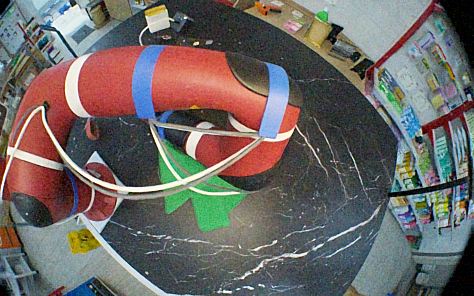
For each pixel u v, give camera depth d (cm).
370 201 52.0
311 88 62.8
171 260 41.5
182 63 15.2
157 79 15.1
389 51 62.9
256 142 18.6
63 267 89.4
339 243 46.5
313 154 54.7
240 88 16.2
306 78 64.1
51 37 165.9
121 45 61.4
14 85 83.2
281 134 20.3
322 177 52.8
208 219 45.4
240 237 45.5
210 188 48.3
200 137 32.2
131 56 14.7
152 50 15.3
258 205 48.6
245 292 40.2
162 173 48.3
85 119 50.2
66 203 22.6
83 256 102.2
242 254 44.1
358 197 52.0
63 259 93.4
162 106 17.7
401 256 123.6
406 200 104.9
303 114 58.6
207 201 47.2
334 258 44.8
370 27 63.2
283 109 17.5
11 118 48.4
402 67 62.2
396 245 130.3
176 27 34.2
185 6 73.5
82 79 13.9
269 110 17.5
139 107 17.2
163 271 40.1
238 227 46.3
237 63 16.1
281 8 87.5
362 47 83.1
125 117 51.9
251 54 64.4
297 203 49.6
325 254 45.2
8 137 48.1
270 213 48.2
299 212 48.9
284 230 47.0
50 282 70.5
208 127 33.4
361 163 56.2
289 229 47.2
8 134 48.6
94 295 68.9
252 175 25.7
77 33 183.4
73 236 77.4
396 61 64.1
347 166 55.0
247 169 25.3
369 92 90.1
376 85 76.4
